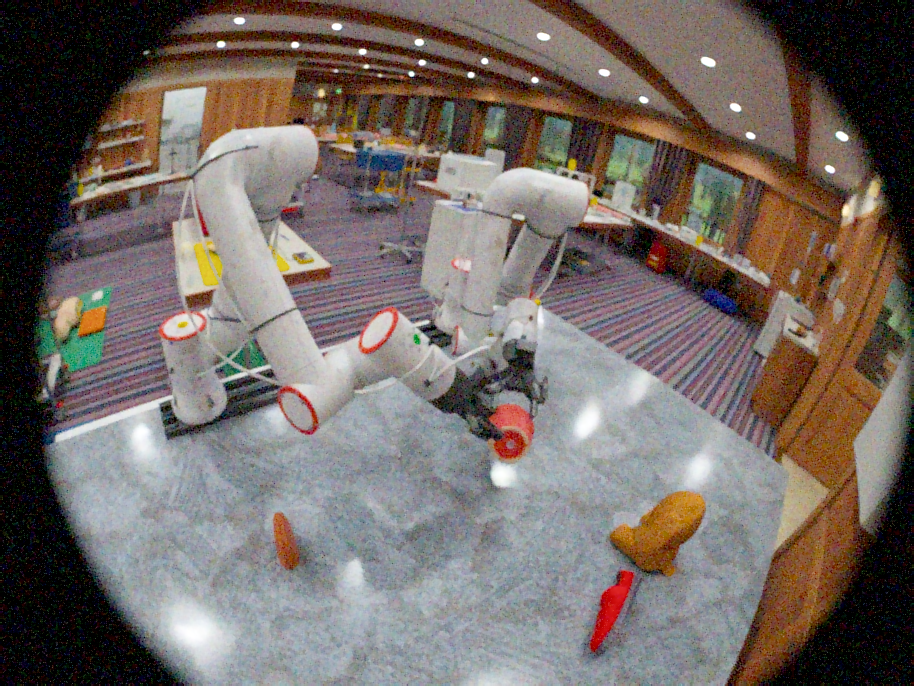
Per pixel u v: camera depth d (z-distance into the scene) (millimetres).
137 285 2622
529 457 927
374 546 647
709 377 3310
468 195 3277
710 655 497
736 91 2692
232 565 521
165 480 603
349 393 578
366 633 498
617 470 937
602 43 2664
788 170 4216
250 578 515
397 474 805
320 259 1849
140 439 654
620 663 501
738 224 5329
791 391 2614
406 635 512
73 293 2244
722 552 732
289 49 5255
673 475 950
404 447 875
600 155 7001
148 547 468
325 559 596
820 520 904
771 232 4912
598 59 3728
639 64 3019
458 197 3235
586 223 4237
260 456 744
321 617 500
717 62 2215
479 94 8298
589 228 7829
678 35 2047
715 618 575
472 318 975
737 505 873
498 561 673
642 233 6604
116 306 2288
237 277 473
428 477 817
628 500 855
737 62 1982
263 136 495
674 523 614
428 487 794
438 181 3974
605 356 1434
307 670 411
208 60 4410
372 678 432
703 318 4740
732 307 5146
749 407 2999
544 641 538
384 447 861
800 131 2330
